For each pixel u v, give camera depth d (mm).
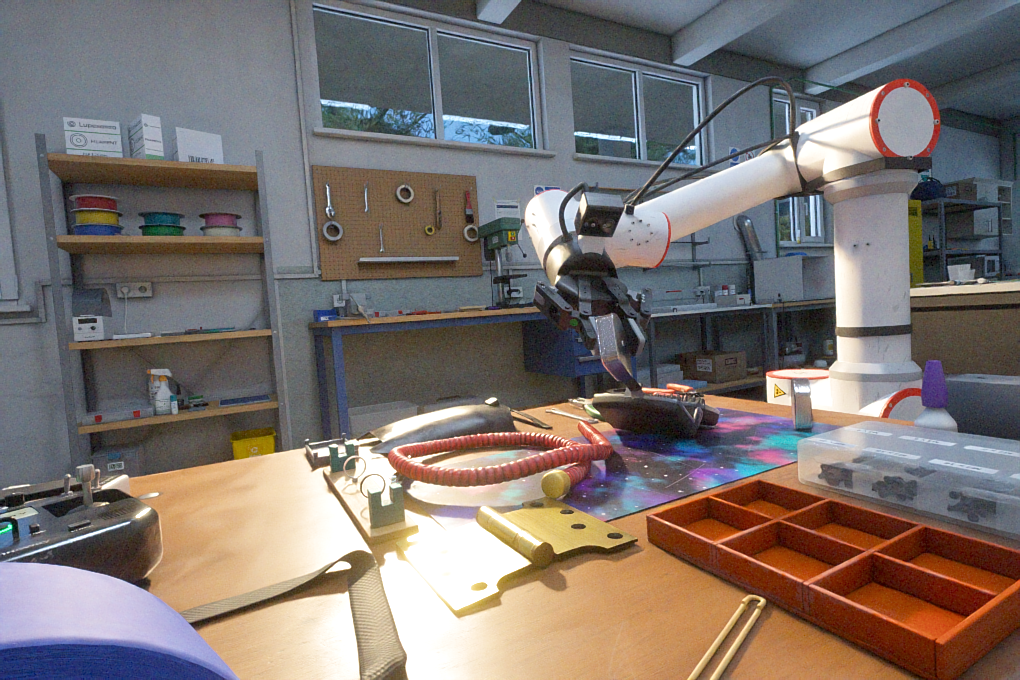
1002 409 468
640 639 243
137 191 2783
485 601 284
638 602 273
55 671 78
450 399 3285
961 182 6724
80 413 2678
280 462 612
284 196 3125
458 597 285
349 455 539
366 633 259
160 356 2839
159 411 2539
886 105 705
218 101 2957
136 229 2783
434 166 3570
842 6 4293
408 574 321
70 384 2330
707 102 4895
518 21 3856
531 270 3942
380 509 382
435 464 558
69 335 2655
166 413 2551
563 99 4065
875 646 221
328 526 406
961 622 211
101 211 2450
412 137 3433
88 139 2470
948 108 6963
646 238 701
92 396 2683
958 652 205
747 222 4931
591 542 334
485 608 278
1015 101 6908
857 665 216
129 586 117
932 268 6824
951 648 202
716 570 294
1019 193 7588
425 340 3551
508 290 3796
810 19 4462
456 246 3629
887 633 217
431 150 3559
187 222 2892
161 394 2545
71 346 2333
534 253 3954
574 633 251
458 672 229
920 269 5754
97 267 2706
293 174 3147
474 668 231
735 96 646
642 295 564
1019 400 458
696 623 252
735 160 5002
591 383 4219
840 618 234
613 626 254
